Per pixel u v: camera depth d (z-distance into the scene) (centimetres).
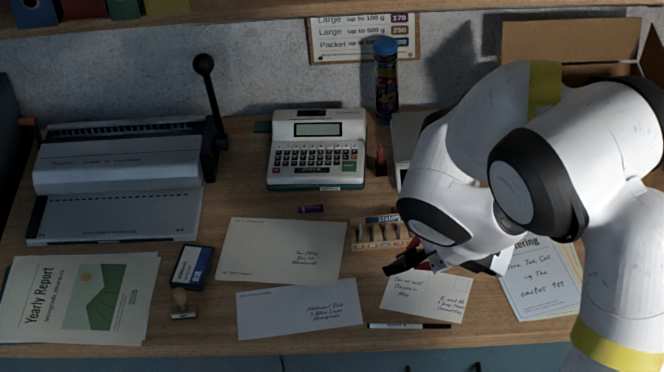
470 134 103.5
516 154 88.5
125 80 203.7
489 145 101.8
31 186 197.7
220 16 155.9
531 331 161.3
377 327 164.2
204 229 184.9
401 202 129.3
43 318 171.1
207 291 173.6
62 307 172.8
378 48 188.7
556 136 88.9
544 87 96.8
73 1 154.4
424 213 127.0
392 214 177.9
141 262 179.4
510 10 189.6
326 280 172.8
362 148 192.0
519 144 89.0
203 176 191.7
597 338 96.9
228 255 179.0
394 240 176.3
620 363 96.0
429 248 146.8
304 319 167.2
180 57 199.3
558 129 89.3
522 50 186.8
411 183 129.0
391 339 162.8
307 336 164.6
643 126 90.9
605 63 198.3
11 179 201.2
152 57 199.3
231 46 197.2
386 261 175.5
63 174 188.3
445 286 170.0
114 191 189.9
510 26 183.0
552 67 98.2
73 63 200.5
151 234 181.9
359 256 176.9
